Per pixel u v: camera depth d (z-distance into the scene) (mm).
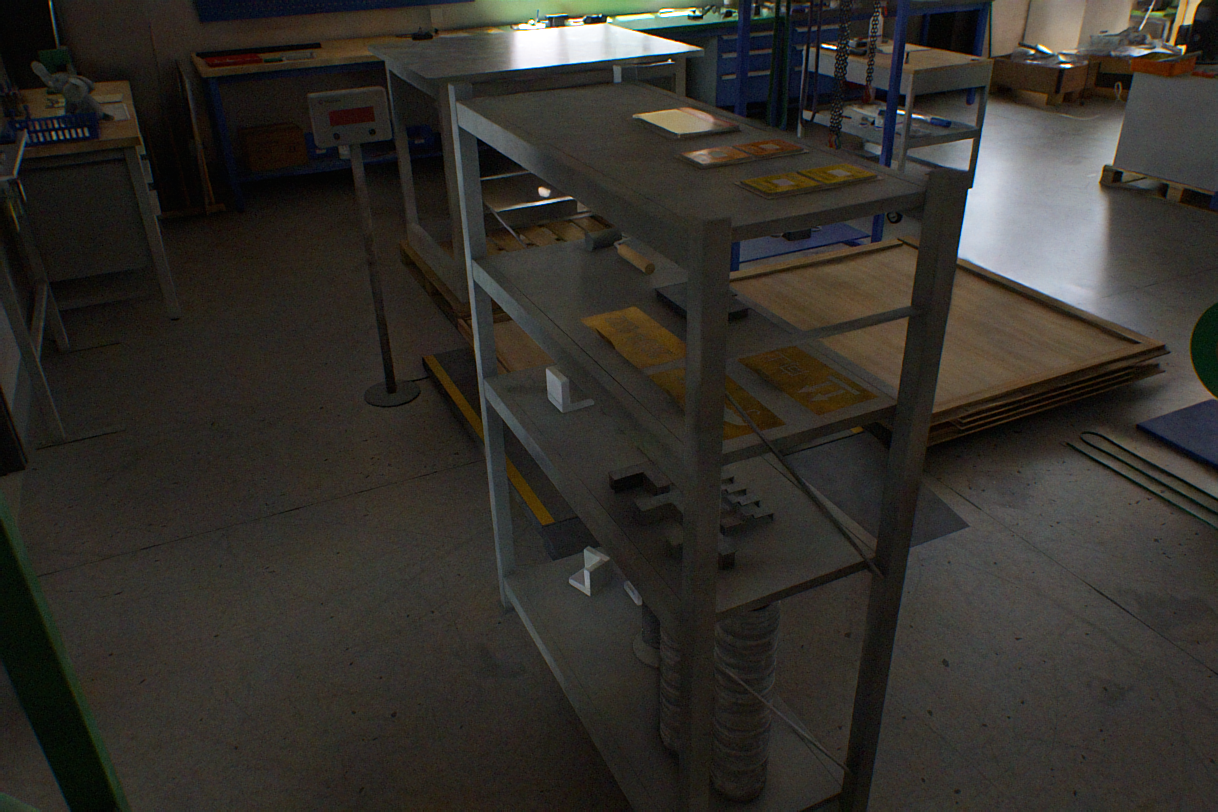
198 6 5893
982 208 5576
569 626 2373
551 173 1554
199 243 5374
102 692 2379
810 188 1335
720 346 1230
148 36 5869
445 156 3909
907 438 1478
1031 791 2057
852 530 1700
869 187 1342
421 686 2370
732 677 1555
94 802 907
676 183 1383
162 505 3095
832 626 2522
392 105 4548
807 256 4952
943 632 2491
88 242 4163
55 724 853
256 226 5618
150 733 2259
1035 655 2411
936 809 2023
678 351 1670
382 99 3198
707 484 1328
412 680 2388
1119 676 2341
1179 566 2701
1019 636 2471
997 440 3318
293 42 6233
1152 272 4641
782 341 1297
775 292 4204
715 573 1415
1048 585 2644
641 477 1832
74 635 2564
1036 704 2270
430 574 2752
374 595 2677
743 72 4112
